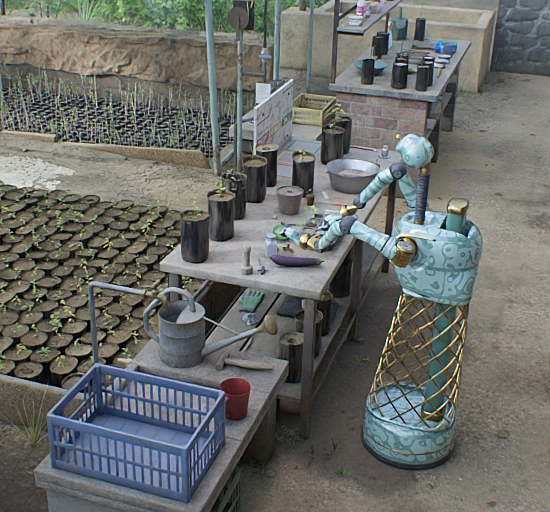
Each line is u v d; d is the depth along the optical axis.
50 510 2.994
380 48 6.818
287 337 3.816
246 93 8.384
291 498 3.450
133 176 6.602
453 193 6.455
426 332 4.634
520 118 8.229
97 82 8.875
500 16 9.583
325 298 4.153
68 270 4.755
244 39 8.227
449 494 3.495
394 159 4.850
